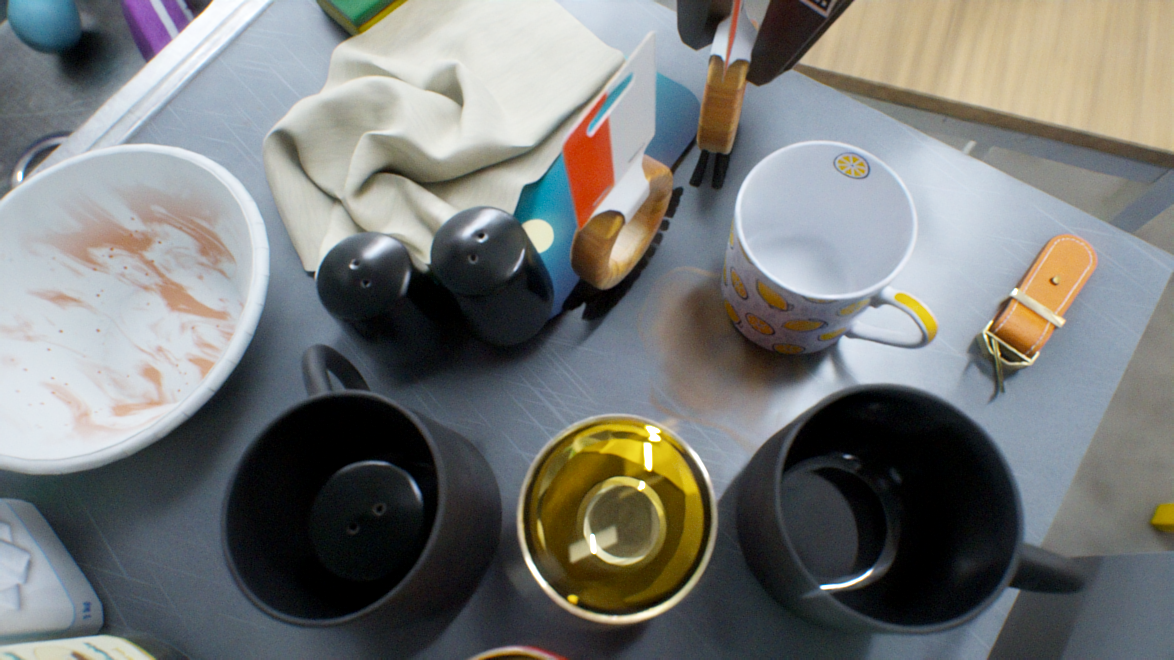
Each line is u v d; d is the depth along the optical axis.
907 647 0.319
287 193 0.396
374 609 0.240
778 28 0.317
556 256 0.398
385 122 0.400
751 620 0.327
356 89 0.390
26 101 0.693
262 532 0.279
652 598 0.296
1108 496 1.176
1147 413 1.219
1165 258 0.376
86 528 0.365
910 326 0.372
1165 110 0.489
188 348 0.393
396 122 0.392
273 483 0.287
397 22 0.459
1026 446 0.346
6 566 0.316
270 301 0.404
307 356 0.295
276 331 0.397
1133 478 1.183
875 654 0.319
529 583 0.340
